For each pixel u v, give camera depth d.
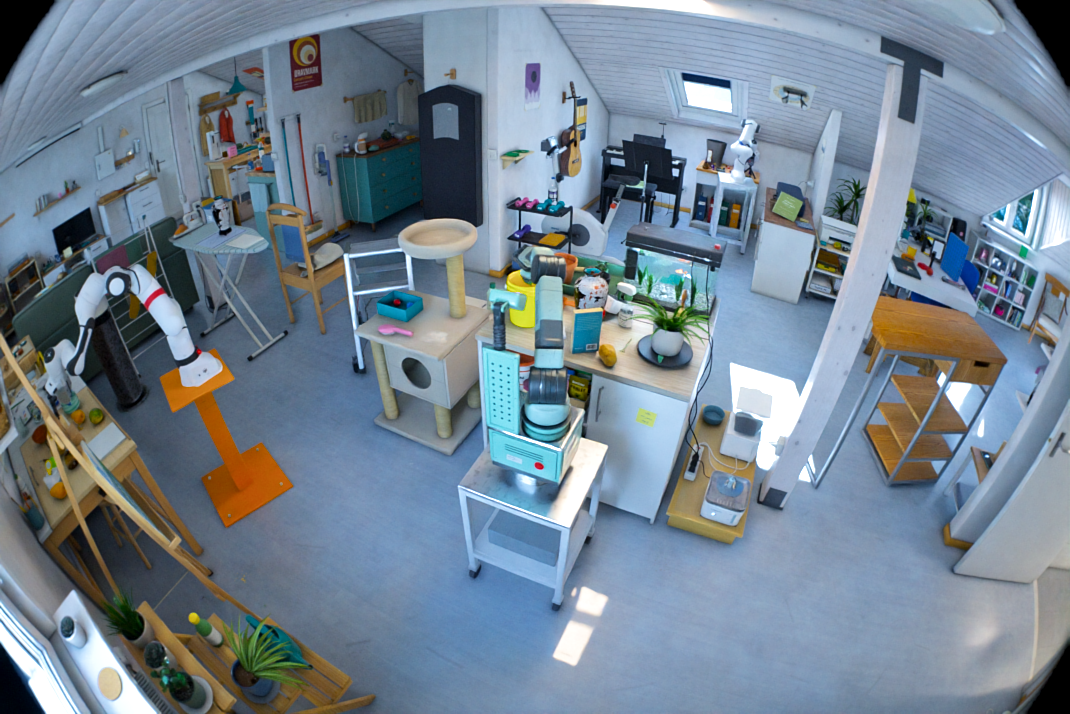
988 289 4.188
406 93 5.427
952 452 2.238
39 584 0.748
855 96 3.237
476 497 1.683
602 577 2.068
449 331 2.439
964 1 0.289
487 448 1.837
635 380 1.876
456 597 1.971
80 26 0.418
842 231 3.910
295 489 2.394
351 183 4.997
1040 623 1.275
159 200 5.600
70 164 4.069
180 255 3.618
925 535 2.080
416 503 2.380
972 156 2.981
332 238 5.043
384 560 2.099
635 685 1.645
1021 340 3.953
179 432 2.657
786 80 3.520
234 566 1.965
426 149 3.796
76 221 4.426
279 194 4.464
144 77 2.302
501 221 4.085
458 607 1.932
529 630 1.856
